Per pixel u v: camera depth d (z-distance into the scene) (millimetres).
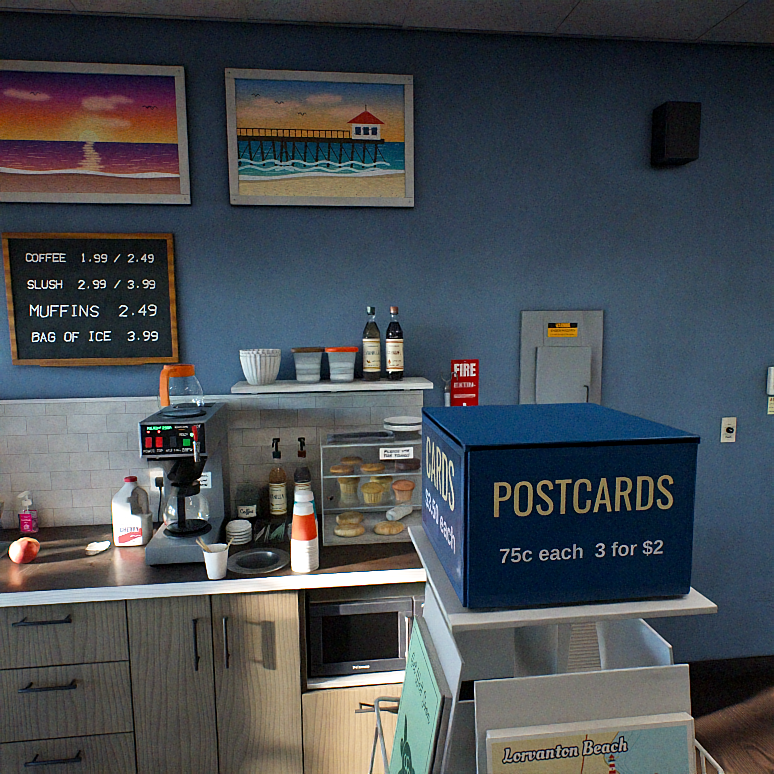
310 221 2390
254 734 1985
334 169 2359
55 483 2379
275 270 2396
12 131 2209
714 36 2445
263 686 1969
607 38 2437
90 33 2218
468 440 427
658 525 439
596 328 2562
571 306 2557
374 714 2027
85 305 2311
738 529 2777
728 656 2851
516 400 2578
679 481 437
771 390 2685
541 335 2537
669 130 2406
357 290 2443
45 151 2230
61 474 2378
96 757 1931
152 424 1935
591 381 2588
